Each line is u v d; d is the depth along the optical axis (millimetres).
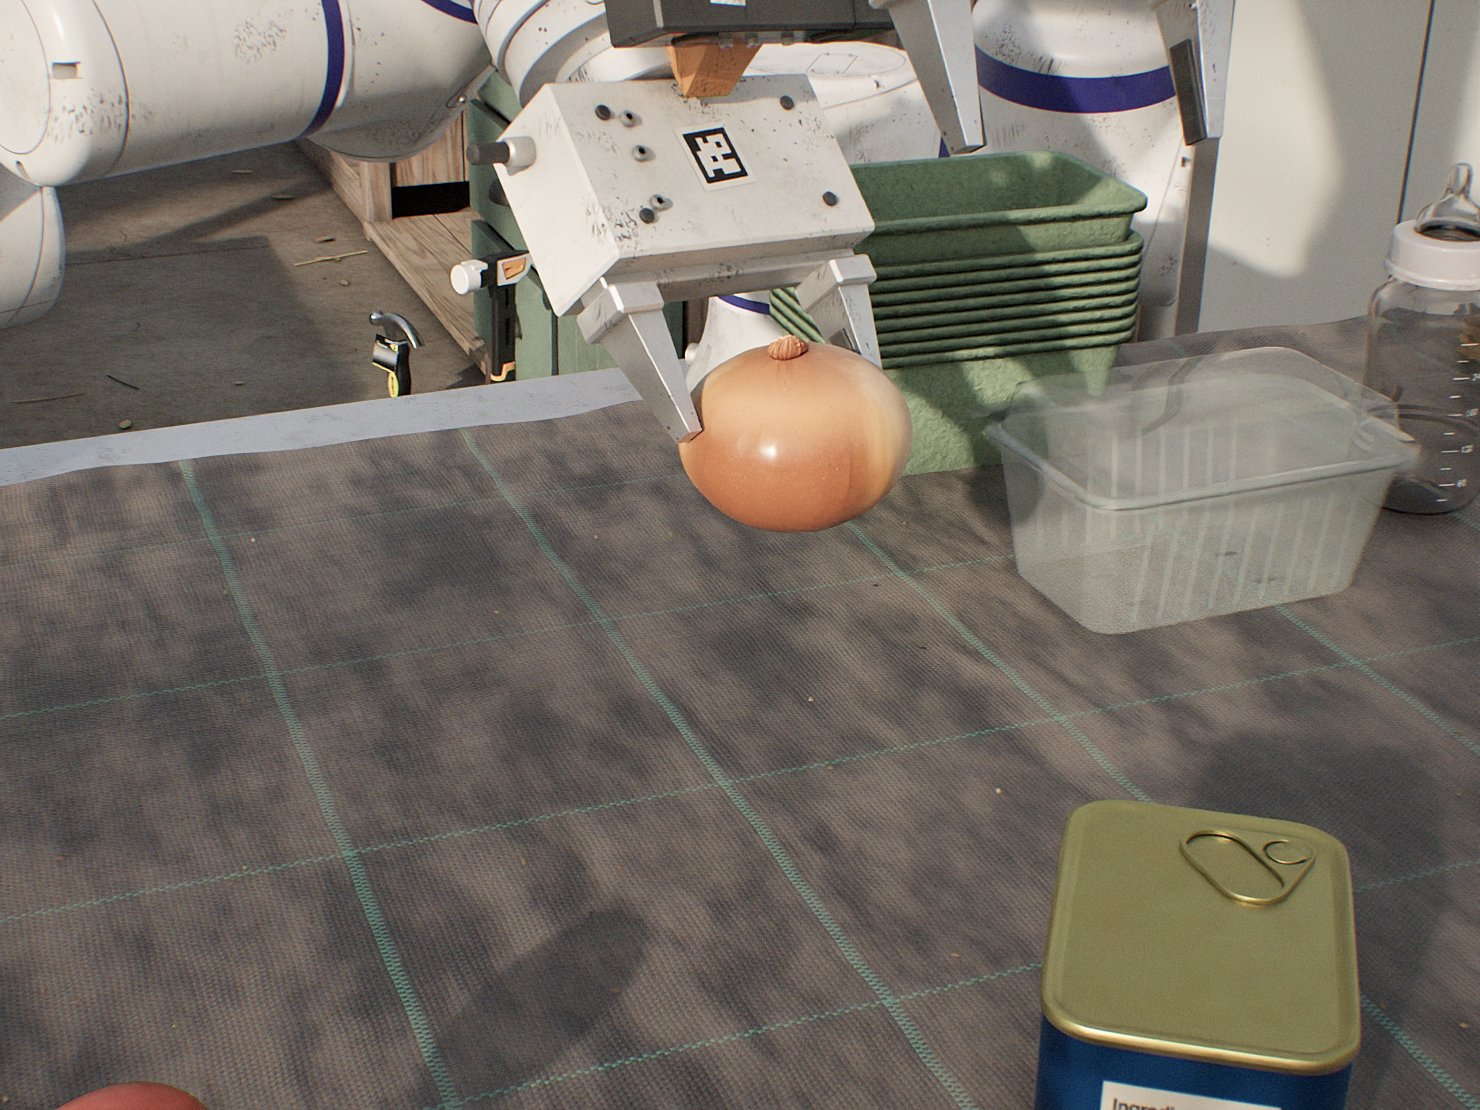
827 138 854
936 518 1094
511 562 1038
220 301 3859
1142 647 966
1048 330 1118
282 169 4701
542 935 756
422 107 946
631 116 793
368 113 920
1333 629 986
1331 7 2668
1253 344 1348
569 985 729
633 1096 677
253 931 754
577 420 1209
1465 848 818
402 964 739
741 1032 708
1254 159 2717
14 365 3536
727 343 1603
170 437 1625
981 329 1104
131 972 732
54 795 837
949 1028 712
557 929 759
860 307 846
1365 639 978
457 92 947
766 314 1571
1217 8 671
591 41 816
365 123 935
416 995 723
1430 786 859
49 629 965
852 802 841
